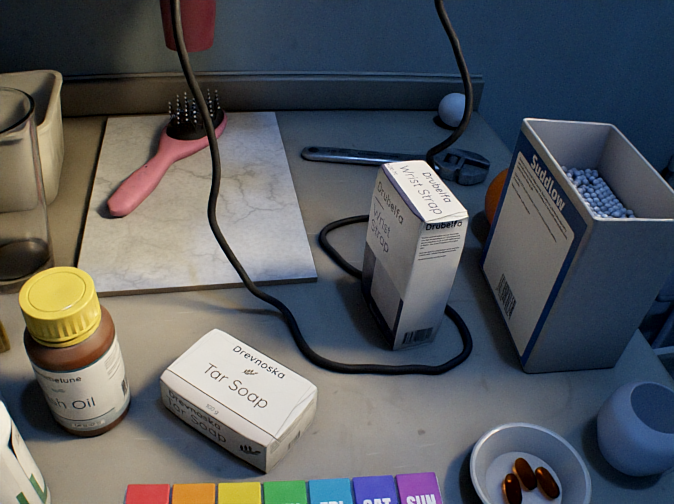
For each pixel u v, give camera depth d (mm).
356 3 680
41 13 617
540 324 419
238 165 622
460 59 425
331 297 493
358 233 562
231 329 457
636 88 824
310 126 715
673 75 819
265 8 665
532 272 433
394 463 379
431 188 404
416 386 429
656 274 388
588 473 359
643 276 388
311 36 698
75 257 502
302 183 618
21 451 291
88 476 350
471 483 371
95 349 330
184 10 545
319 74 725
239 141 660
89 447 366
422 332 448
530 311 436
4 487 281
